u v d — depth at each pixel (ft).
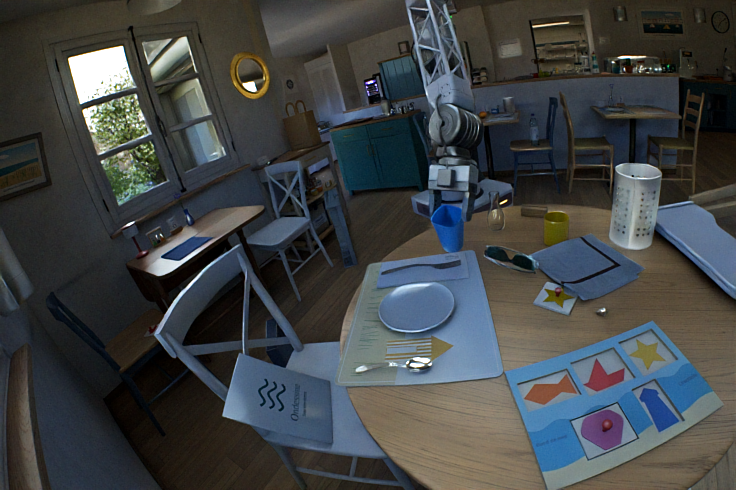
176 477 3.256
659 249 1.782
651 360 1.113
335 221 7.802
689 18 8.777
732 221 4.472
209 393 4.800
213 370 5.347
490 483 0.958
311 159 8.539
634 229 1.842
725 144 8.290
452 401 1.381
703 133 10.132
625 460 0.779
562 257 2.097
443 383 1.495
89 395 3.739
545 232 2.287
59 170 4.096
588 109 8.197
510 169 10.644
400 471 2.259
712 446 0.612
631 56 11.941
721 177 6.225
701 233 1.599
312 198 8.764
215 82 7.023
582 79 7.836
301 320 6.248
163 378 5.328
